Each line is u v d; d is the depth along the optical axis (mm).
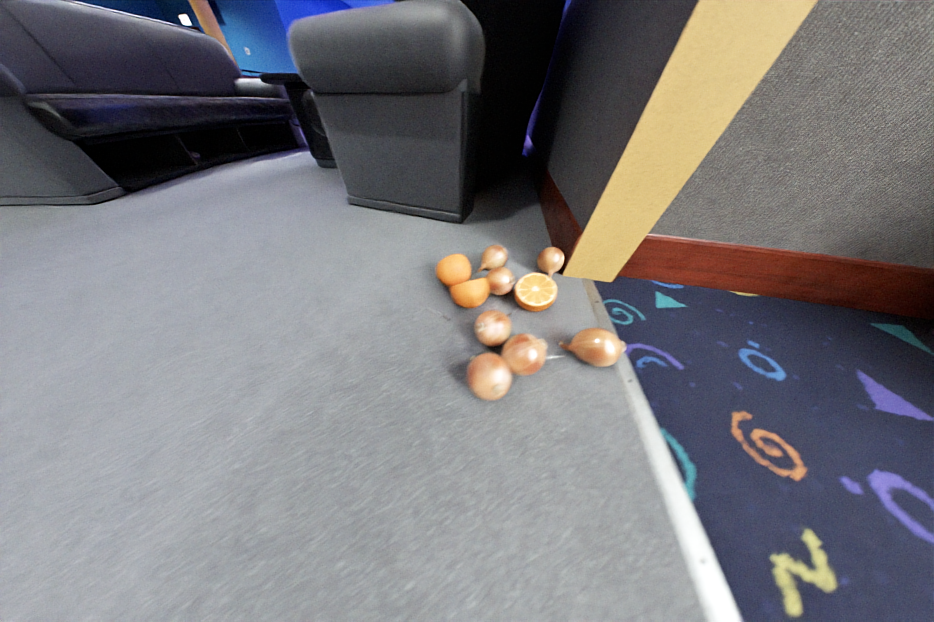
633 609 205
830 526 247
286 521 246
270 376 379
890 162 356
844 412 349
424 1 485
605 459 299
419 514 254
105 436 300
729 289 592
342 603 205
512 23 678
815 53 299
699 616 201
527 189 1295
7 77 750
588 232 522
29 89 997
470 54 528
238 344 427
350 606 203
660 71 326
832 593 209
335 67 615
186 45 1637
